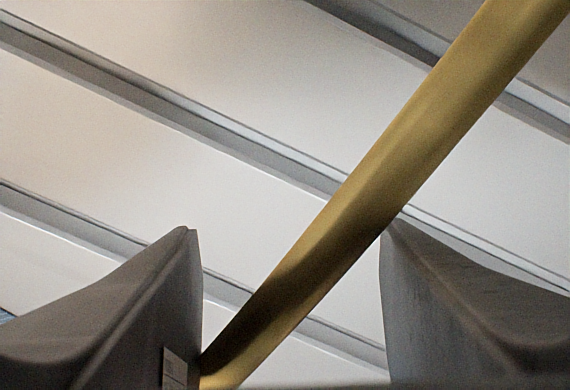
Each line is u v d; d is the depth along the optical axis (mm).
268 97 310
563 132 319
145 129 315
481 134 316
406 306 126
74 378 80
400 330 133
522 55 137
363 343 369
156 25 298
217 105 311
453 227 347
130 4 295
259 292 141
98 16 297
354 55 303
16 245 336
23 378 67
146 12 296
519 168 322
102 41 301
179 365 125
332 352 359
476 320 92
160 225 332
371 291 345
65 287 344
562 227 333
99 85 310
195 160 320
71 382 79
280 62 304
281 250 337
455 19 298
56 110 312
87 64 316
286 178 325
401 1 295
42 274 341
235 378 146
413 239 131
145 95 319
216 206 329
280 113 312
